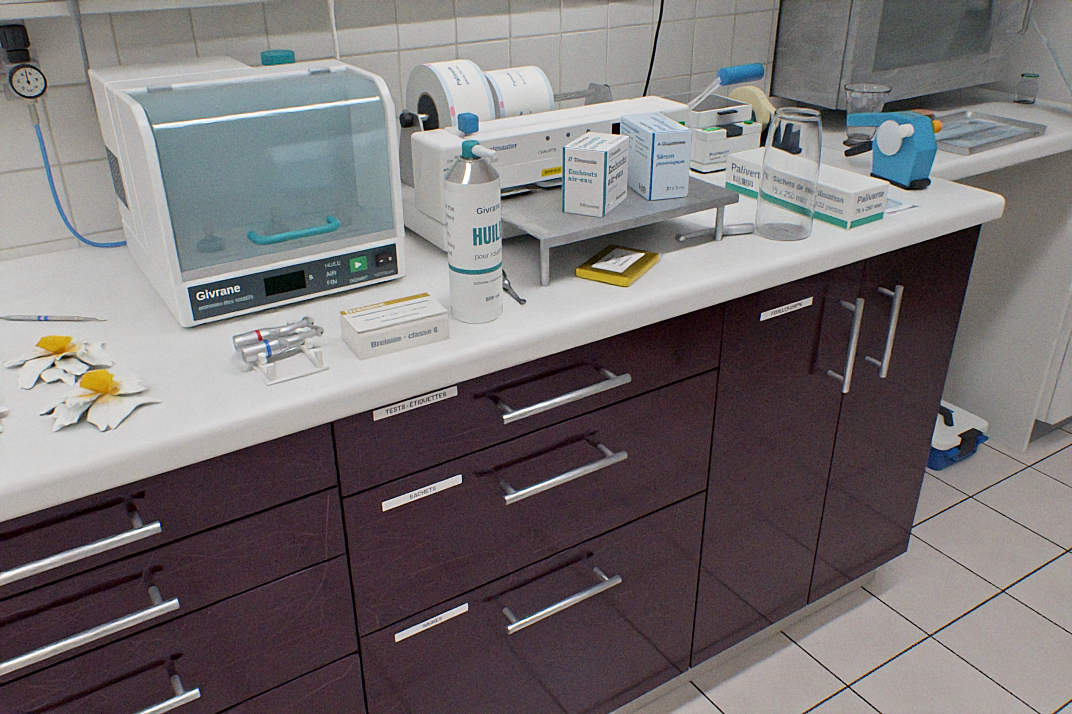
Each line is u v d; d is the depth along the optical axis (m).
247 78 1.159
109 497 0.933
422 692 1.298
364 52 1.505
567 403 1.232
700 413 1.393
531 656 1.399
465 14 1.574
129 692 1.036
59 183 1.337
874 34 1.847
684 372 1.336
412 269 1.296
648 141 1.290
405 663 1.257
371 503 1.118
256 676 1.125
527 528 1.284
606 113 1.415
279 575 1.085
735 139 1.690
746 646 1.854
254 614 1.087
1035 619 1.933
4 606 0.918
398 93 1.564
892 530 1.869
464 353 1.073
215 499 0.999
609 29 1.743
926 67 1.974
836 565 1.801
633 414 1.312
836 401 1.579
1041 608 1.962
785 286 1.385
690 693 1.763
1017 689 1.769
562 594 1.382
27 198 1.323
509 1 1.610
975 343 2.509
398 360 1.052
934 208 1.510
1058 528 2.199
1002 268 2.388
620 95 1.816
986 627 1.913
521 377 1.170
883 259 1.493
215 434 0.936
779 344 1.432
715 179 1.665
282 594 1.098
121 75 1.168
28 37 1.210
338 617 1.160
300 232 1.108
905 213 1.489
